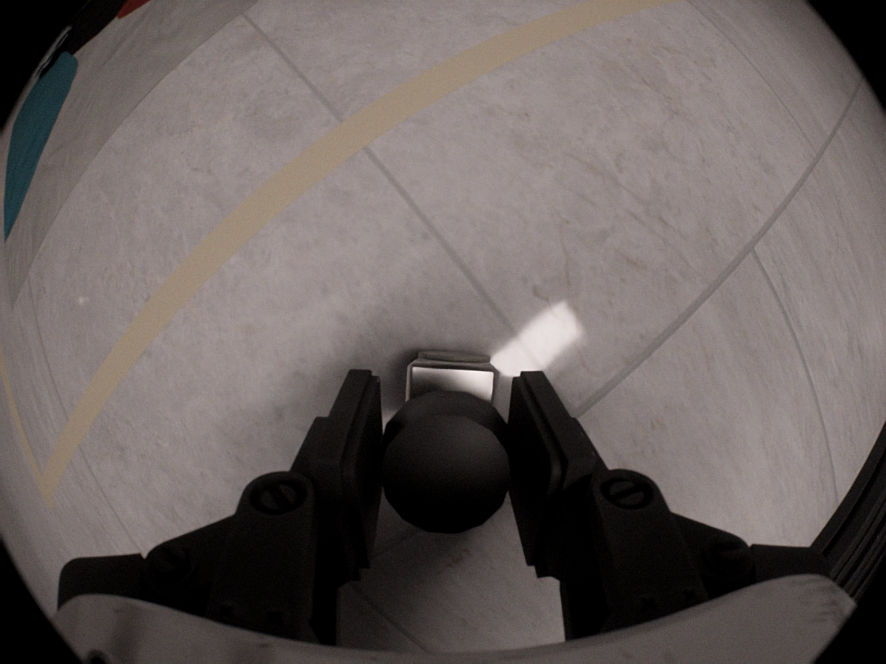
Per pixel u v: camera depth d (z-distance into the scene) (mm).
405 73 170
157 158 174
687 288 167
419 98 170
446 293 169
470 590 167
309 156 171
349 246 170
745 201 166
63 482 174
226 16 173
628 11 168
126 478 172
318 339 170
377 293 170
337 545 56
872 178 162
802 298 164
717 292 166
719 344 166
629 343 167
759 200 166
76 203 176
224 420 171
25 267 176
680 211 167
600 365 167
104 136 175
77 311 174
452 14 170
